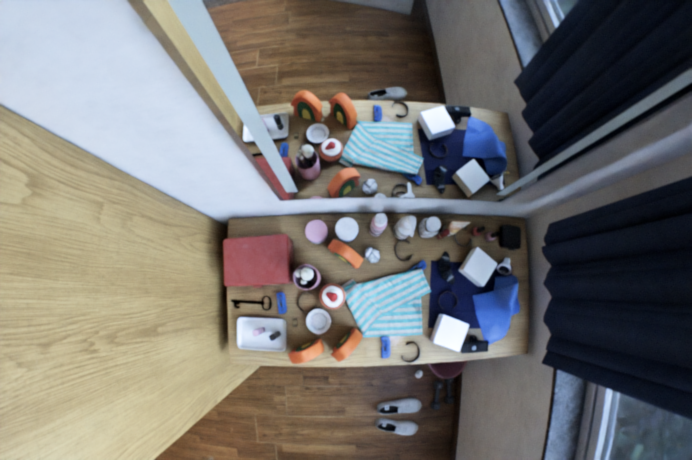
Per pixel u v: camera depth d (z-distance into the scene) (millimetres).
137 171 476
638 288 381
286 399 1629
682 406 260
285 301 880
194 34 170
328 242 893
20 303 248
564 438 705
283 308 888
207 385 807
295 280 805
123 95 257
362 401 1624
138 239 518
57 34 143
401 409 1549
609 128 267
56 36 144
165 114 317
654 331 336
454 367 1457
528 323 878
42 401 264
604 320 465
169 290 639
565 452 703
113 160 412
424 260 889
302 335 884
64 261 328
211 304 876
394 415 1619
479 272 840
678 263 295
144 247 540
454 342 834
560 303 633
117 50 189
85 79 211
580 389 710
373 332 881
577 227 550
